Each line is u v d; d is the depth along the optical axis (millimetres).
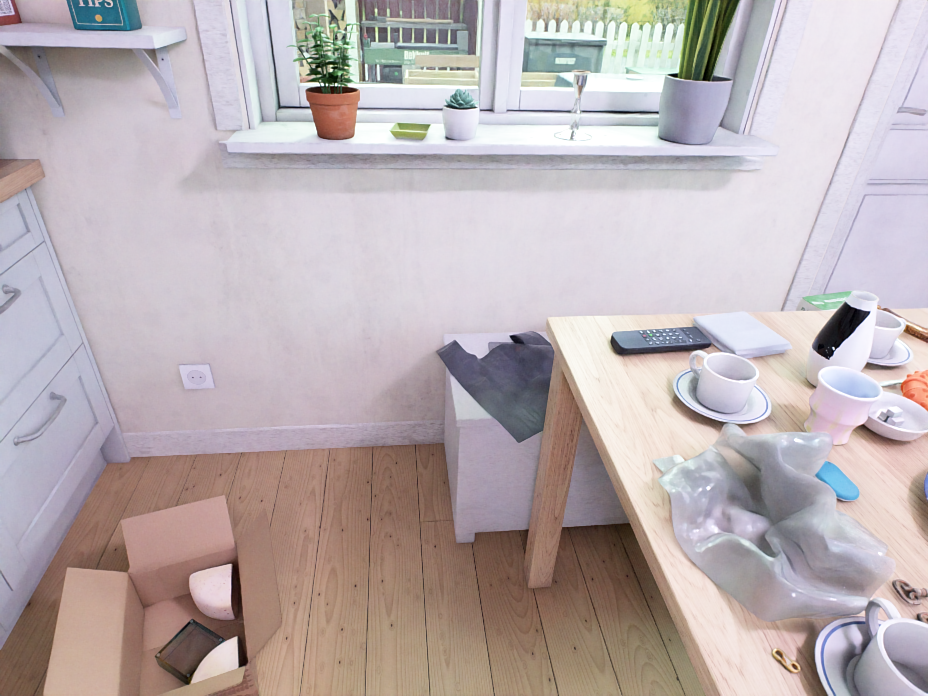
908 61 1394
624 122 1492
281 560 1500
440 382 1769
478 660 1296
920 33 1362
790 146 1477
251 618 1196
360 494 1698
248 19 1287
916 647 534
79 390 1527
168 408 1719
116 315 1540
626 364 985
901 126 1640
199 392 1699
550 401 1178
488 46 1409
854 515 717
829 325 905
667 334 1032
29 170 1267
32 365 1334
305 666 1273
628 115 1501
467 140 1304
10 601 1321
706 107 1277
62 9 1167
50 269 1401
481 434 1346
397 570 1485
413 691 1236
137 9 1112
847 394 843
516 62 1434
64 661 1079
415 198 1451
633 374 960
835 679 531
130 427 1742
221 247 1469
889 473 782
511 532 1599
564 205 1501
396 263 1541
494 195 1468
